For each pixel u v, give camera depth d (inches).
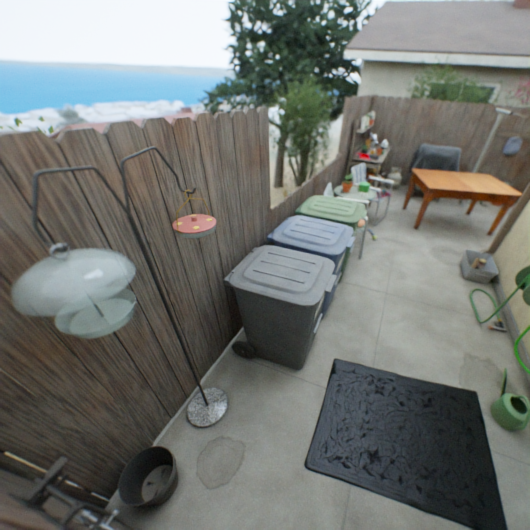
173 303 53.82
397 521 53.28
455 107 188.09
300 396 73.11
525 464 62.91
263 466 59.47
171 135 42.20
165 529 50.41
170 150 42.81
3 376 30.01
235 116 55.74
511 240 116.58
